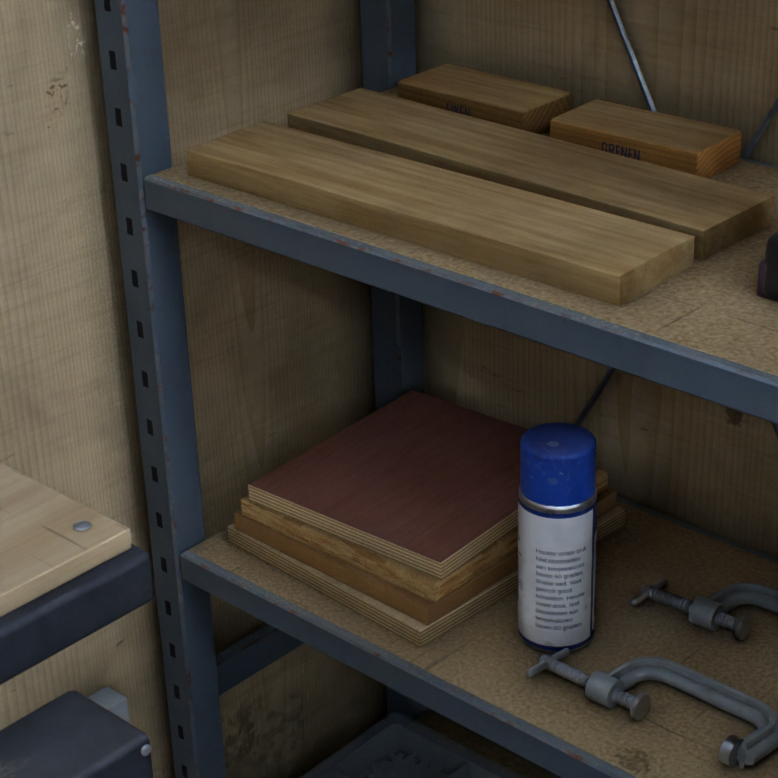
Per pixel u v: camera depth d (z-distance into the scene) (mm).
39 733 871
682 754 1447
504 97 1644
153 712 1874
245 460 1868
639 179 1460
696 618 1595
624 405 1791
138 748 865
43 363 1631
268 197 1511
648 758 1444
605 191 1438
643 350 1252
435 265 1377
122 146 1573
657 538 1738
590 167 1489
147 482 1732
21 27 1509
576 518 1512
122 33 1518
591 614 1571
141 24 1525
